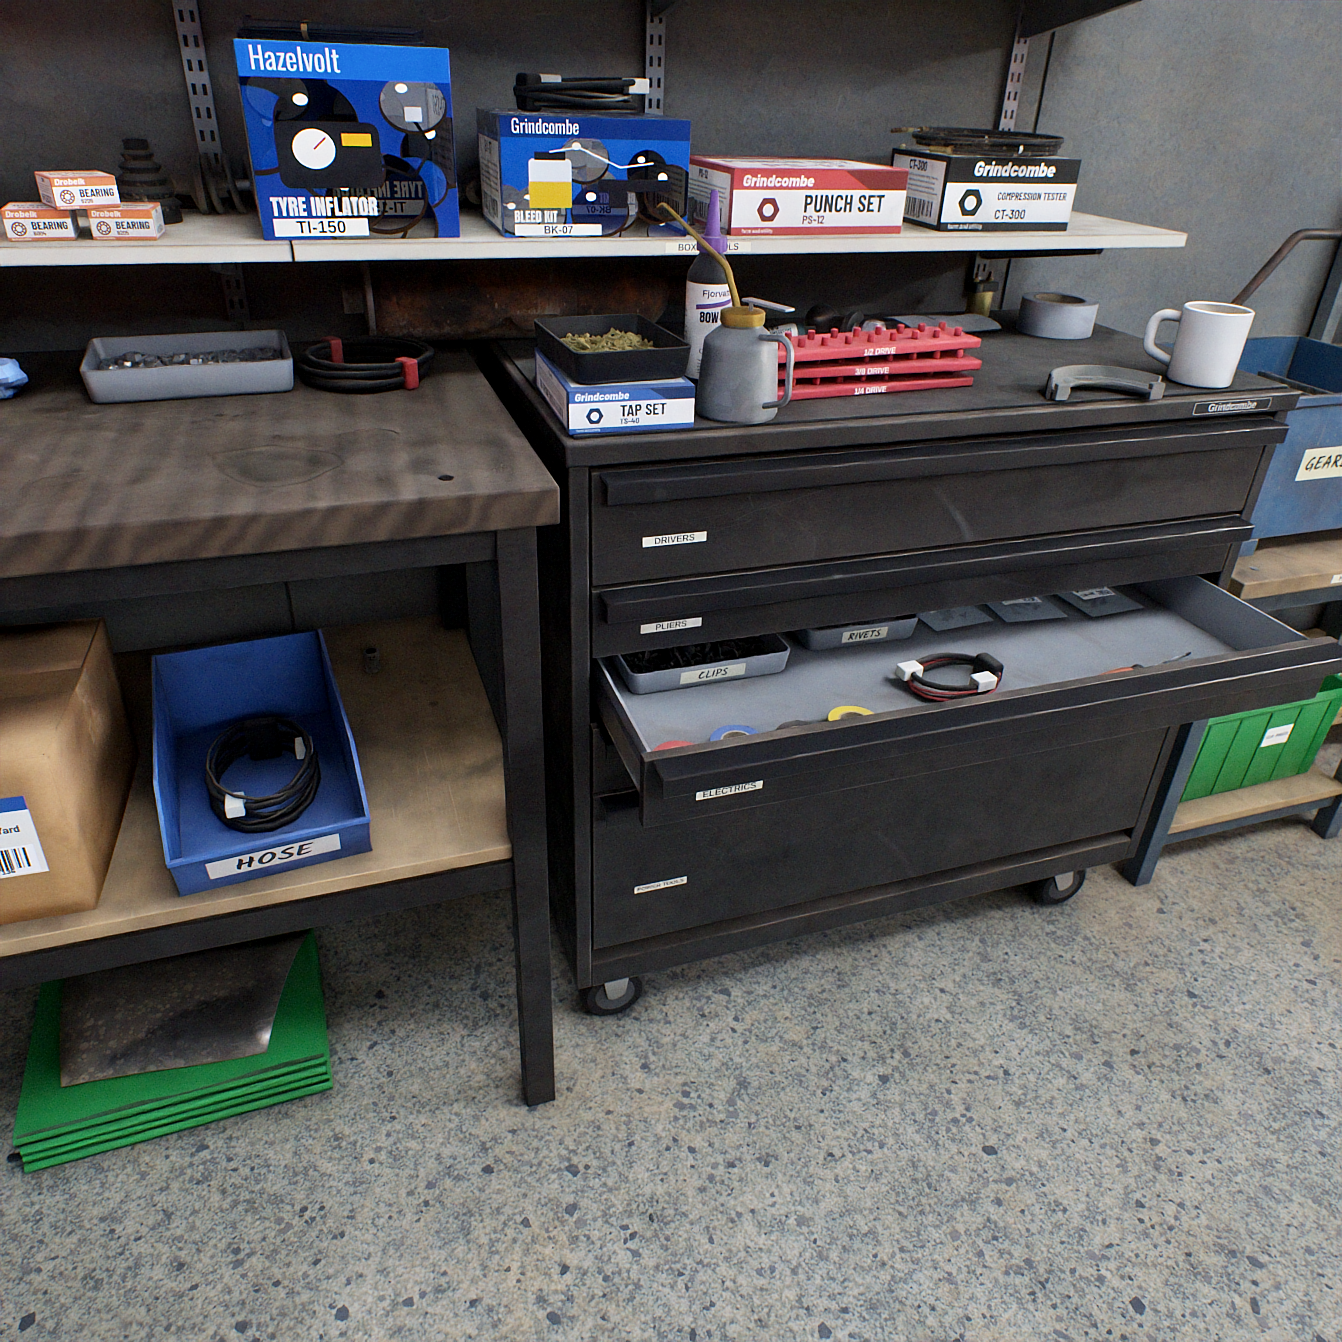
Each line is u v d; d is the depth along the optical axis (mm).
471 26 1292
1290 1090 1487
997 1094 1463
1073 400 1226
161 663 1285
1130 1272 1249
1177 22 1597
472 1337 1159
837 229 1285
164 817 1060
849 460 1123
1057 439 1217
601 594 1122
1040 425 1209
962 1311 1203
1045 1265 1253
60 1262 1214
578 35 1336
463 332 1347
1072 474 1270
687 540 1133
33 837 1012
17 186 1220
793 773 1039
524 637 1046
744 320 1059
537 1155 1355
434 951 1659
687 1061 1492
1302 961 1709
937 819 1509
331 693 1300
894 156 1430
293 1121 1386
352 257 1096
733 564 1170
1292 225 1859
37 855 1022
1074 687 1166
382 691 1466
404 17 1264
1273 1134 1423
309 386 1213
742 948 1508
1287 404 1323
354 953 1649
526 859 1193
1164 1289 1233
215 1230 1254
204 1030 1404
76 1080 1340
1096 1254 1267
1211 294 1876
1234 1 1611
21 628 1187
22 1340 1140
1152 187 1726
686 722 1212
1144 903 1817
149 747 1328
